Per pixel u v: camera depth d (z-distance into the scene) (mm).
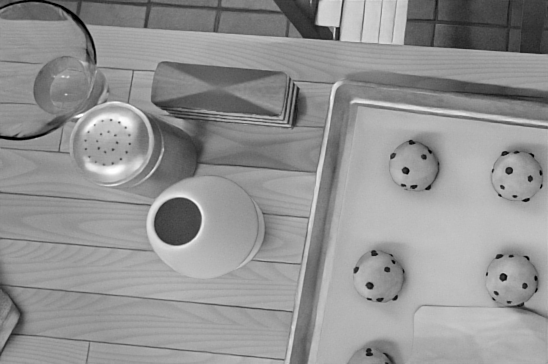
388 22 1300
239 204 666
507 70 743
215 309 721
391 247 717
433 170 708
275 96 689
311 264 706
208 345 716
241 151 745
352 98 744
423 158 696
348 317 708
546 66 742
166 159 680
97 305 728
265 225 732
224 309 720
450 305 705
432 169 706
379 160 731
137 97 761
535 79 740
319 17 912
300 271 696
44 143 759
